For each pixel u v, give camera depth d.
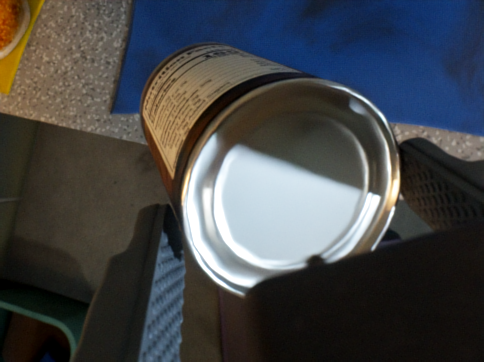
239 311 0.908
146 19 0.370
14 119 1.282
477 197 0.104
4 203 1.287
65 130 1.382
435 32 0.308
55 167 1.363
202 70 0.177
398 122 0.301
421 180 0.134
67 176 1.345
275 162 0.138
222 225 0.136
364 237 0.150
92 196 1.310
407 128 0.300
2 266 1.310
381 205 0.149
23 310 1.037
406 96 0.303
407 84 0.305
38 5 0.403
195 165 0.128
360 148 0.144
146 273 0.112
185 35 0.358
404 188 0.152
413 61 0.308
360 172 0.145
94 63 0.375
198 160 0.131
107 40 0.377
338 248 0.147
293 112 0.136
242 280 0.141
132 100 0.357
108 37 0.378
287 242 0.143
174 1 0.368
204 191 0.133
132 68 0.363
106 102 0.364
